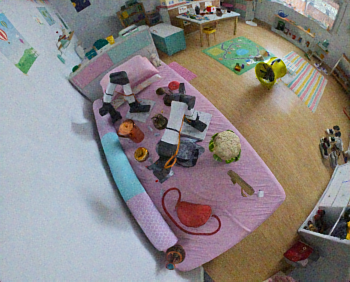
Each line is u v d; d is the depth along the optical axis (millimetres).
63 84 849
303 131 1274
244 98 1619
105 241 430
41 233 194
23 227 145
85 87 1130
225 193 780
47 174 368
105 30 2636
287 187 1112
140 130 972
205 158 889
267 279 697
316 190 965
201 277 775
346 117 1065
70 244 268
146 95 1196
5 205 121
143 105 1123
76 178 540
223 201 764
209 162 873
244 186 705
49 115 540
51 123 535
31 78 430
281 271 676
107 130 978
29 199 225
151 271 488
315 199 929
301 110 1377
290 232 895
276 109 1470
